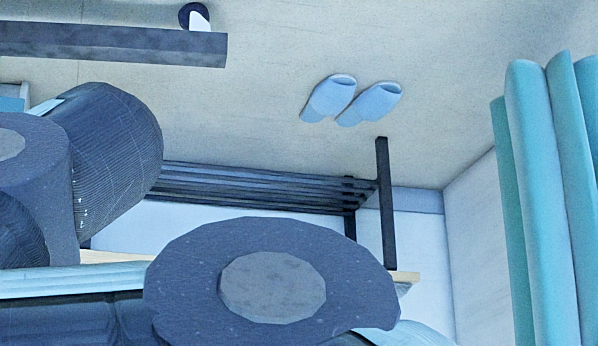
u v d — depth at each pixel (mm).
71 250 119
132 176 128
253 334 61
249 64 1899
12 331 59
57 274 67
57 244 114
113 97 131
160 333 61
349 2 1669
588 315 1286
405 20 1733
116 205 127
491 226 2310
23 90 1932
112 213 127
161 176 2409
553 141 1450
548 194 1373
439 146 2345
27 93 1949
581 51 1850
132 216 2341
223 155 2380
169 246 71
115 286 66
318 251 72
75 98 129
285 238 73
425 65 1913
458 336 2434
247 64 1899
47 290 64
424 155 2403
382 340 61
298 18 1723
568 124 1419
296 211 2423
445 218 2640
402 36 1793
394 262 2112
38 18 1693
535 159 1401
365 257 72
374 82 1988
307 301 65
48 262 108
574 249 1363
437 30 1770
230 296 64
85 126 123
